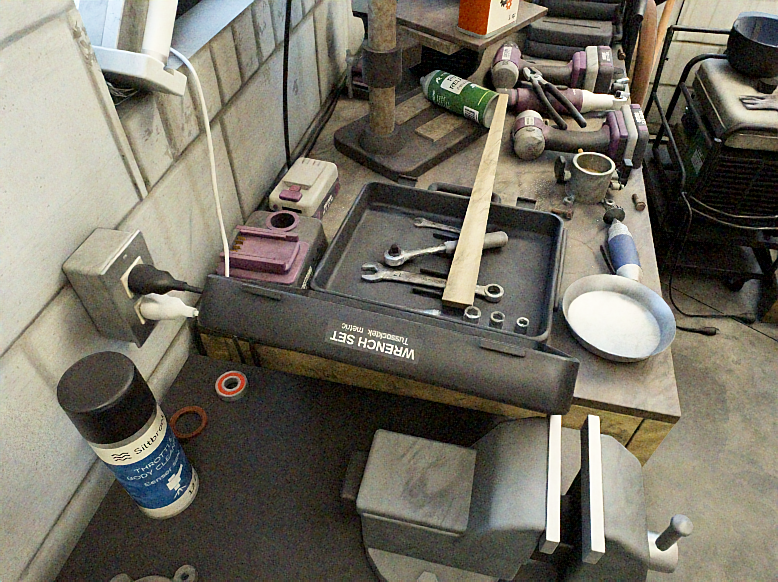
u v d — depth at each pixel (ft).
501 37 3.047
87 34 1.633
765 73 5.571
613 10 4.435
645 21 4.703
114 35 1.773
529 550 1.450
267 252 2.485
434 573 1.743
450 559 1.698
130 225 1.984
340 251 2.782
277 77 3.031
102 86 1.730
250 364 2.652
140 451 1.630
